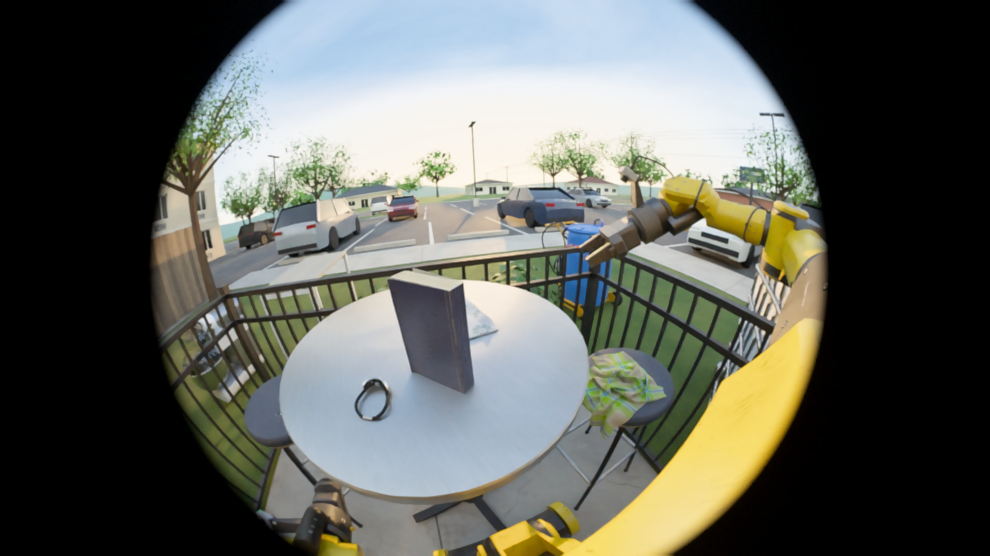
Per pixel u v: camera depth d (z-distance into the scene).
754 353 0.606
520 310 0.568
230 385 1.011
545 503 0.743
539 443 0.237
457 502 0.745
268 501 0.450
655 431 0.784
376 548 0.457
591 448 1.012
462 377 0.314
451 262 1.026
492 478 0.196
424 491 0.176
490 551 0.269
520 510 0.722
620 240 0.411
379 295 0.682
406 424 0.268
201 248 1.992
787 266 0.141
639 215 0.408
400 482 0.183
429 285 0.283
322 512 0.157
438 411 0.294
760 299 0.738
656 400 0.529
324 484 0.243
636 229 0.419
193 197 1.709
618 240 0.413
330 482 0.255
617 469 0.840
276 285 0.839
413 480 0.188
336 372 0.354
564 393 0.313
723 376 0.979
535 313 0.550
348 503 0.659
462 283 0.287
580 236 2.182
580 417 1.242
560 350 0.413
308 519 0.123
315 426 0.235
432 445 0.239
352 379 0.343
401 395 0.320
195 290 2.450
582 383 0.327
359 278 0.937
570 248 1.164
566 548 0.192
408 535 0.566
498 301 0.620
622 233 0.420
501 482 0.196
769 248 0.204
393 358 0.406
